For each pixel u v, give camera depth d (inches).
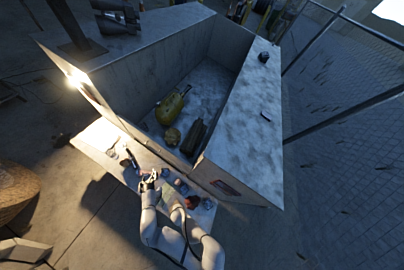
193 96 66.05
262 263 55.18
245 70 41.97
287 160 92.48
